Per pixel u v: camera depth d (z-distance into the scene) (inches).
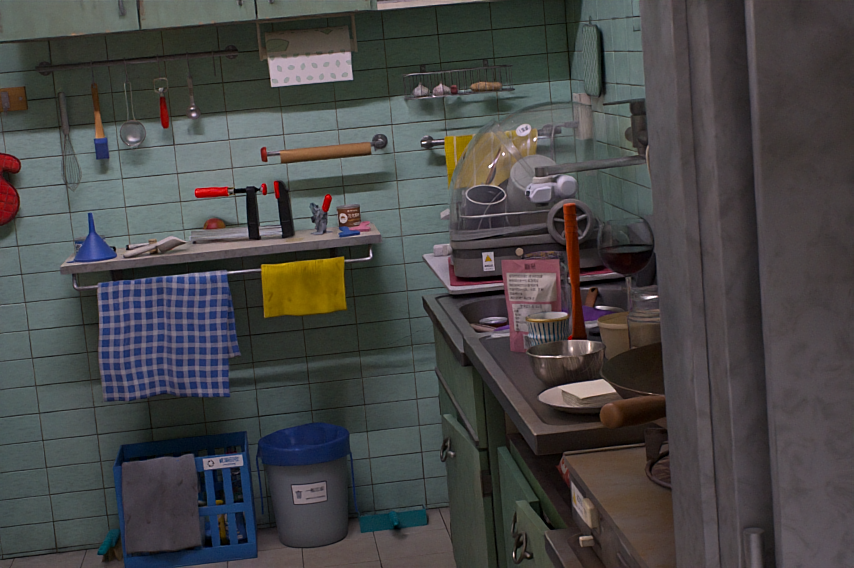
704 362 38.50
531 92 177.49
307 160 171.55
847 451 34.93
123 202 174.41
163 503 168.63
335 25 174.11
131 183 174.21
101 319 165.06
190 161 174.55
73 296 175.30
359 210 174.43
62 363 176.24
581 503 85.44
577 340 102.83
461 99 176.76
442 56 175.85
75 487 178.40
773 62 33.74
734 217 36.43
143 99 173.04
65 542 179.17
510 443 118.07
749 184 36.36
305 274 166.36
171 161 174.33
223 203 175.59
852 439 34.88
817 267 34.35
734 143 36.18
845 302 34.41
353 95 175.42
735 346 36.88
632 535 73.49
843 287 34.36
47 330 175.53
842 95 33.71
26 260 174.19
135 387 165.98
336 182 176.60
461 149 174.75
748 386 37.05
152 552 171.54
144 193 174.52
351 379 180.07
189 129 174.04
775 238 34.34
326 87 174.97
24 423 176.75
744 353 36.93
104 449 178.13
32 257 174.22
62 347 175.98
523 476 111.82
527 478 111.14
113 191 174.12
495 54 176.45
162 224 175.21
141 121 173.37
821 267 34.34
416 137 176.83
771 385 34.97
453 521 136.15
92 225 166.49
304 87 174.72
